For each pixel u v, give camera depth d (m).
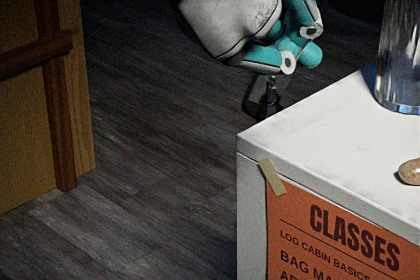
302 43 0.746
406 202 0.879
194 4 0.674
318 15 0.737
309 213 0.944
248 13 0.673
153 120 2.891
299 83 3.065
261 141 0.971
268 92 2.783
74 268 2.321
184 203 2.534
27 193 2.541
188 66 3.175
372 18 3.422
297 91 3.022
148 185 2.607
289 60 0.740
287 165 0.943
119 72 3.150
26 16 2.328
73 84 2.511
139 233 2.431
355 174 0.918
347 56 3.213
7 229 2.455
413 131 0.981
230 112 2.922
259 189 0.989
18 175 2.496
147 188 2.595
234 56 0.703
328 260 0.950
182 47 3.292
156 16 3.504
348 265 0.931
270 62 0.726
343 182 0.908
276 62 0.730
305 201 0.942
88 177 2.644
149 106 2.962
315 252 0.960
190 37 0.722
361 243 0.907
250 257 1.045
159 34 3.379
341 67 3.149
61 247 2.389
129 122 2.884
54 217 2.494
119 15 3.517
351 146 0.960
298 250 0.978
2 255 2.368
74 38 2.457
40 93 2.446
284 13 2.713
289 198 0.958
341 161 0.937
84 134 2.604
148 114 2.921
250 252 1.042
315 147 0.959
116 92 3.039
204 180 2.622
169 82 3.087
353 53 3.230
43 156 2.532
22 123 2.442
